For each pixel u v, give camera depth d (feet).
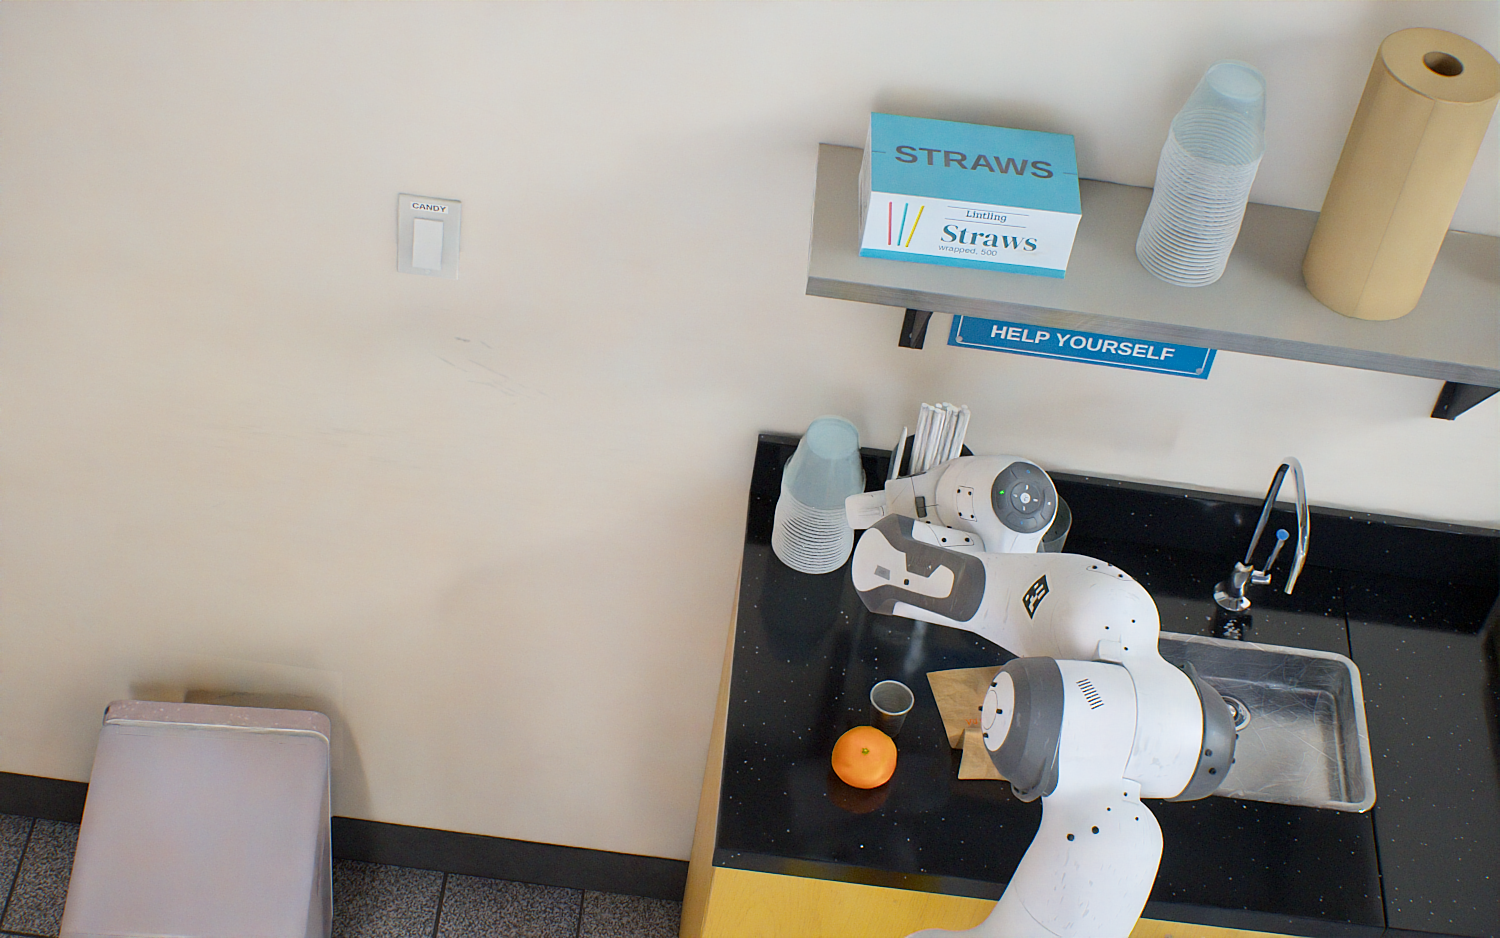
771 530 9.416
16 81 8.442
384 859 11.632
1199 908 8.387
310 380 9.389
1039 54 8.045
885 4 7.950
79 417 9.633
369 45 8.224
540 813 11.297
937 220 7.846
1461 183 7.669
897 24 8.004
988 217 7.829
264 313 9.153
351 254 8.908
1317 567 9.593
